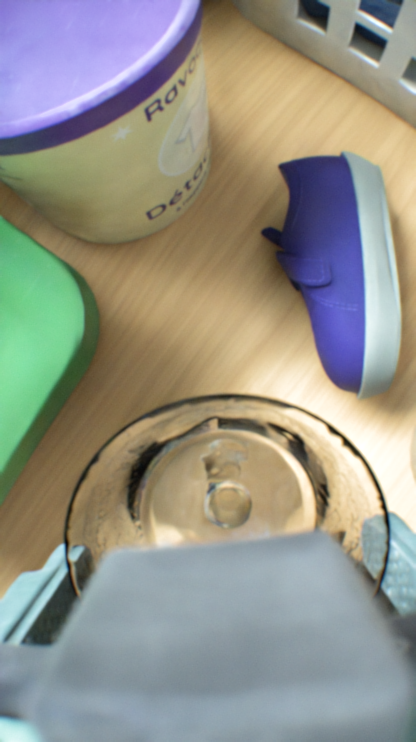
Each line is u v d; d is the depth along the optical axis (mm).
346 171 201
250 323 242
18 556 249
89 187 165
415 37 153
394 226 237
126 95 115
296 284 232
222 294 243
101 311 247
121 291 246
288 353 241
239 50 244
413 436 235
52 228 250
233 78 244
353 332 185
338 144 240
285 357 241
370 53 235
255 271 242
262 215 242
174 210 229
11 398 163
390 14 188
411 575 101
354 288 186
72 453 247
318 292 194
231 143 244
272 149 242
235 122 244
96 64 112
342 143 240
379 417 237
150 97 126
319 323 197
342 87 240
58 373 162
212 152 244
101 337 247
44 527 248
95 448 246
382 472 236
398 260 237
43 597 107
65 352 162
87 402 247
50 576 119
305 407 240
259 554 52
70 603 121
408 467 235
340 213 196
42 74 113
